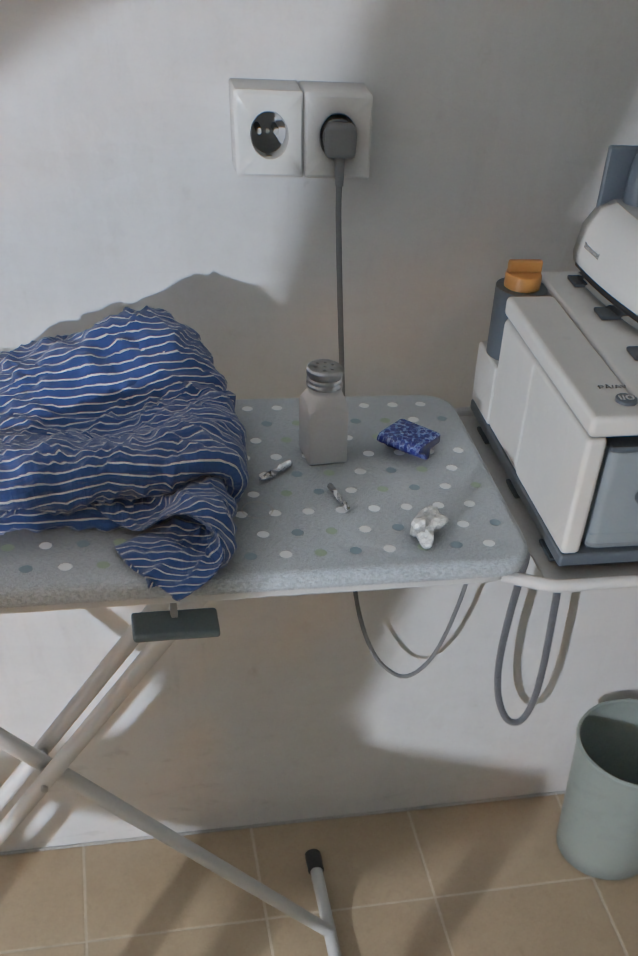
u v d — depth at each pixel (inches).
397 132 42.03
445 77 40.86
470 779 76.97
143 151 40.65
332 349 48.63
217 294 45.54
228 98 39.87
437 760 74.38
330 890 72.42
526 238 46.48
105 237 42.79
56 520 36.88
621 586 39.98
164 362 40.30
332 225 44.30
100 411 40.49
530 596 63.72
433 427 44.81
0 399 39.88
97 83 38.61
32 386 39.93
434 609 62.88
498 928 71.35
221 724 66.79
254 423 43.79
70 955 67.11
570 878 74.94
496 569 38.49
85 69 38.20
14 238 42.10
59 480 35.59
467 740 73.33
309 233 44.36
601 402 35.49
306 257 45.11
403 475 41.88
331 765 72.33
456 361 50.44
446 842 76.31
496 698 66.11
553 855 76.30
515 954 69.99
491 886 73.84
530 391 40.19
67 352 39.99
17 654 58.83
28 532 37.10
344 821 76.90
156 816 72.65
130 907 70.07
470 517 40.14
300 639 62.49
